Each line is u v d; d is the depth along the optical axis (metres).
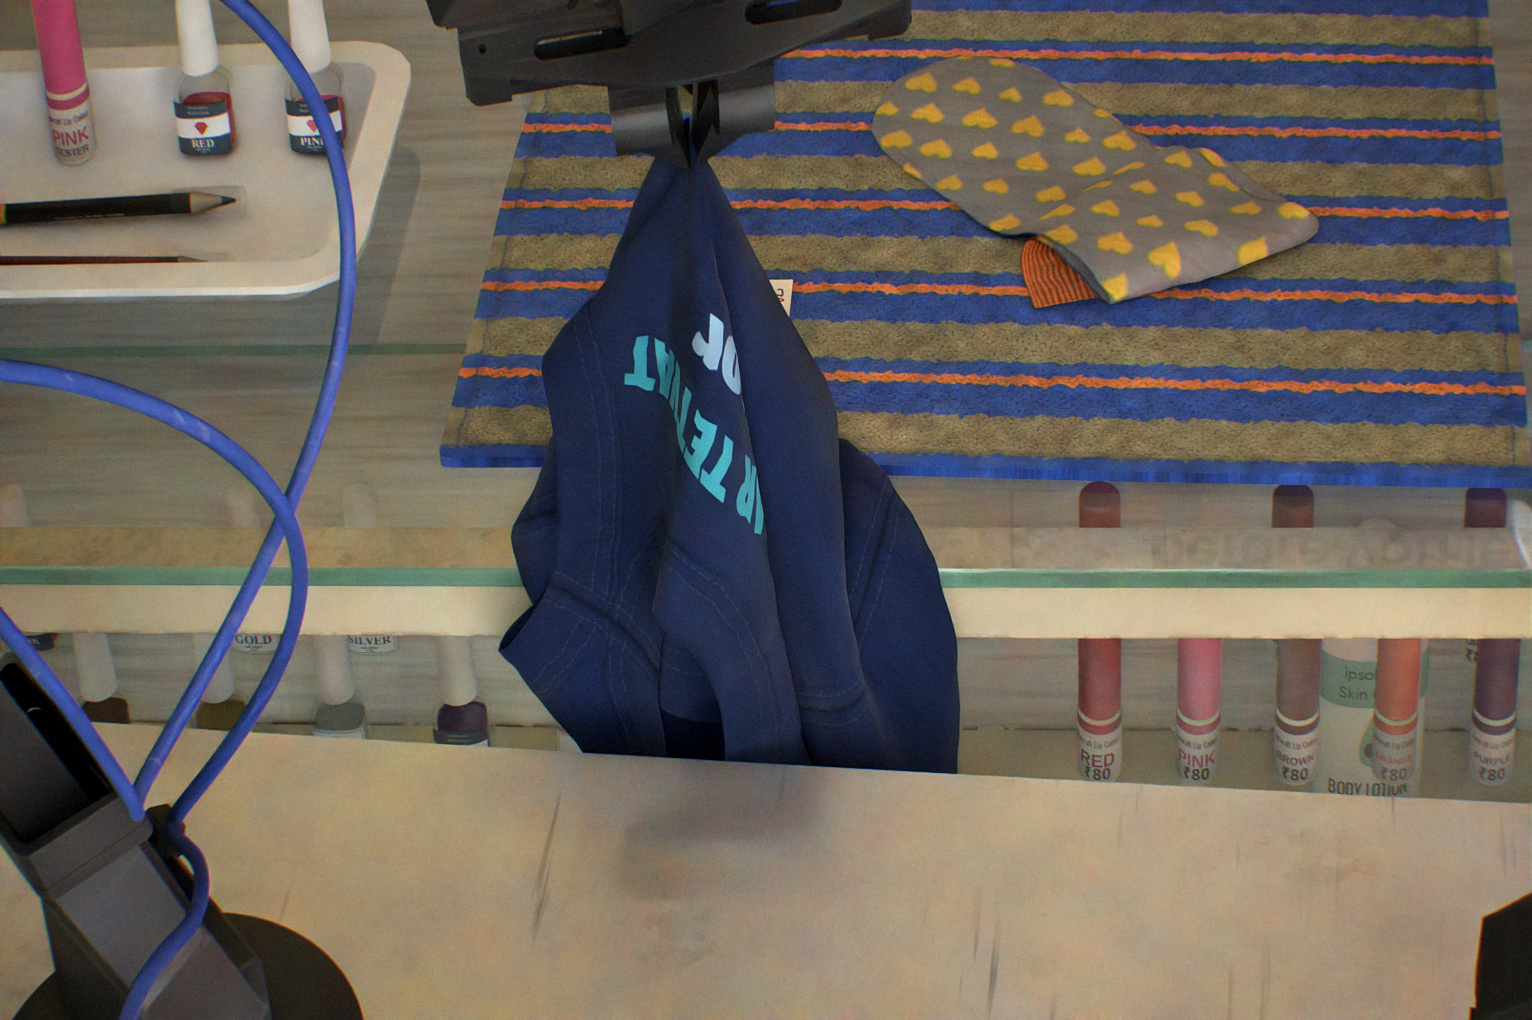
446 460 1.313
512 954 1.163
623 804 1.214
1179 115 1.455
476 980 1.154
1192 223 1.365
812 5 1.073
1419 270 1.360
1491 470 1.263
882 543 1.250
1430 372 1.310
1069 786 1.205
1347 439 1.282
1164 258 1.349
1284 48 1.490
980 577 1.250
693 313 1.168
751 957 1.154
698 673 1.244
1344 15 1.507
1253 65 1.481
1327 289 1.354
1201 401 1.306
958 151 1.441
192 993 0.934
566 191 1.443
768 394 1.195
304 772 1.238
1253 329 1.338
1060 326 1.348
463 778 1.230
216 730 1.258
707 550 1.185
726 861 1.189
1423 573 1.232
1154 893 1.163
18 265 1.396
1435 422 1.286
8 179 1.486
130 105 1.511
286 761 1.243
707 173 1.173
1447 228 1.380
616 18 1.055
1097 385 1.318
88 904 0.922
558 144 1.470
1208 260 1.354
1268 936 1.144
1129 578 1.245
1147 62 1.488
